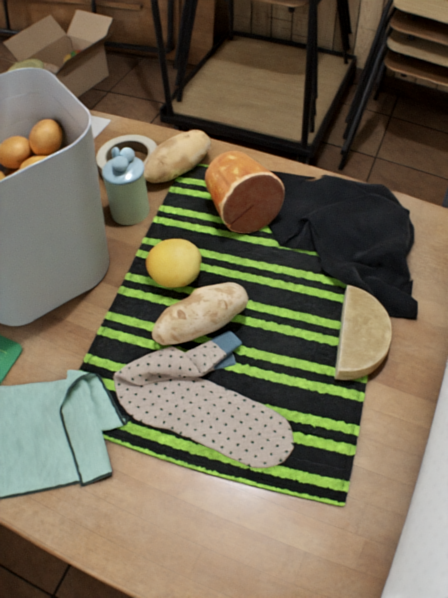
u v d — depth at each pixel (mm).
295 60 2276
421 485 607
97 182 727
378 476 663
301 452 681
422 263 860
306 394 729
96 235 772
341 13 2016
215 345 759
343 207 899
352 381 738
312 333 784
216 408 716
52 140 757
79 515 641
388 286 811
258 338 781
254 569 601
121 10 2499
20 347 780
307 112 1793
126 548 617
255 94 2120
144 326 796
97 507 647
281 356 763
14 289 733
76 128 732
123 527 633
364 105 1886
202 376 748
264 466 669
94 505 649
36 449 688
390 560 600
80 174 668
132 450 691
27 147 773
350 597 577
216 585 591
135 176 849
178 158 941
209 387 734
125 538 625
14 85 755
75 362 768
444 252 873
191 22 1865
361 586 584
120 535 627
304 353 765
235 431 696
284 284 835
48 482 664
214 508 646
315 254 868
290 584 590
